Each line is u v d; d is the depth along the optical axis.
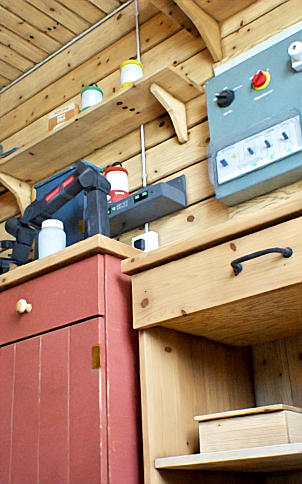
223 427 1.326
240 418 1.309
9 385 1.570
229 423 1.320
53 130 2.298
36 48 2.771
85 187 1.979
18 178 2.584
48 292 1.568
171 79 2.038
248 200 1.850
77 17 2.610
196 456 1.247
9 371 1.585
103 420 1.341
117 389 1.395
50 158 2.452
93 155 2.417
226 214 1.906
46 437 1.431
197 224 1.972
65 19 2.615
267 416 1.274
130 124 2.262
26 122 2.800
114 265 1.511
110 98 2.125
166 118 2.201
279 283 1.191
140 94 2.104
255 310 1.362
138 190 2.020
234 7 2.086
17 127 2.839
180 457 1.271
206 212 1.961
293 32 1.873
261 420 1.279
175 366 1.457
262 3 2.046
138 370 1.465
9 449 1.504
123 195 2.115
